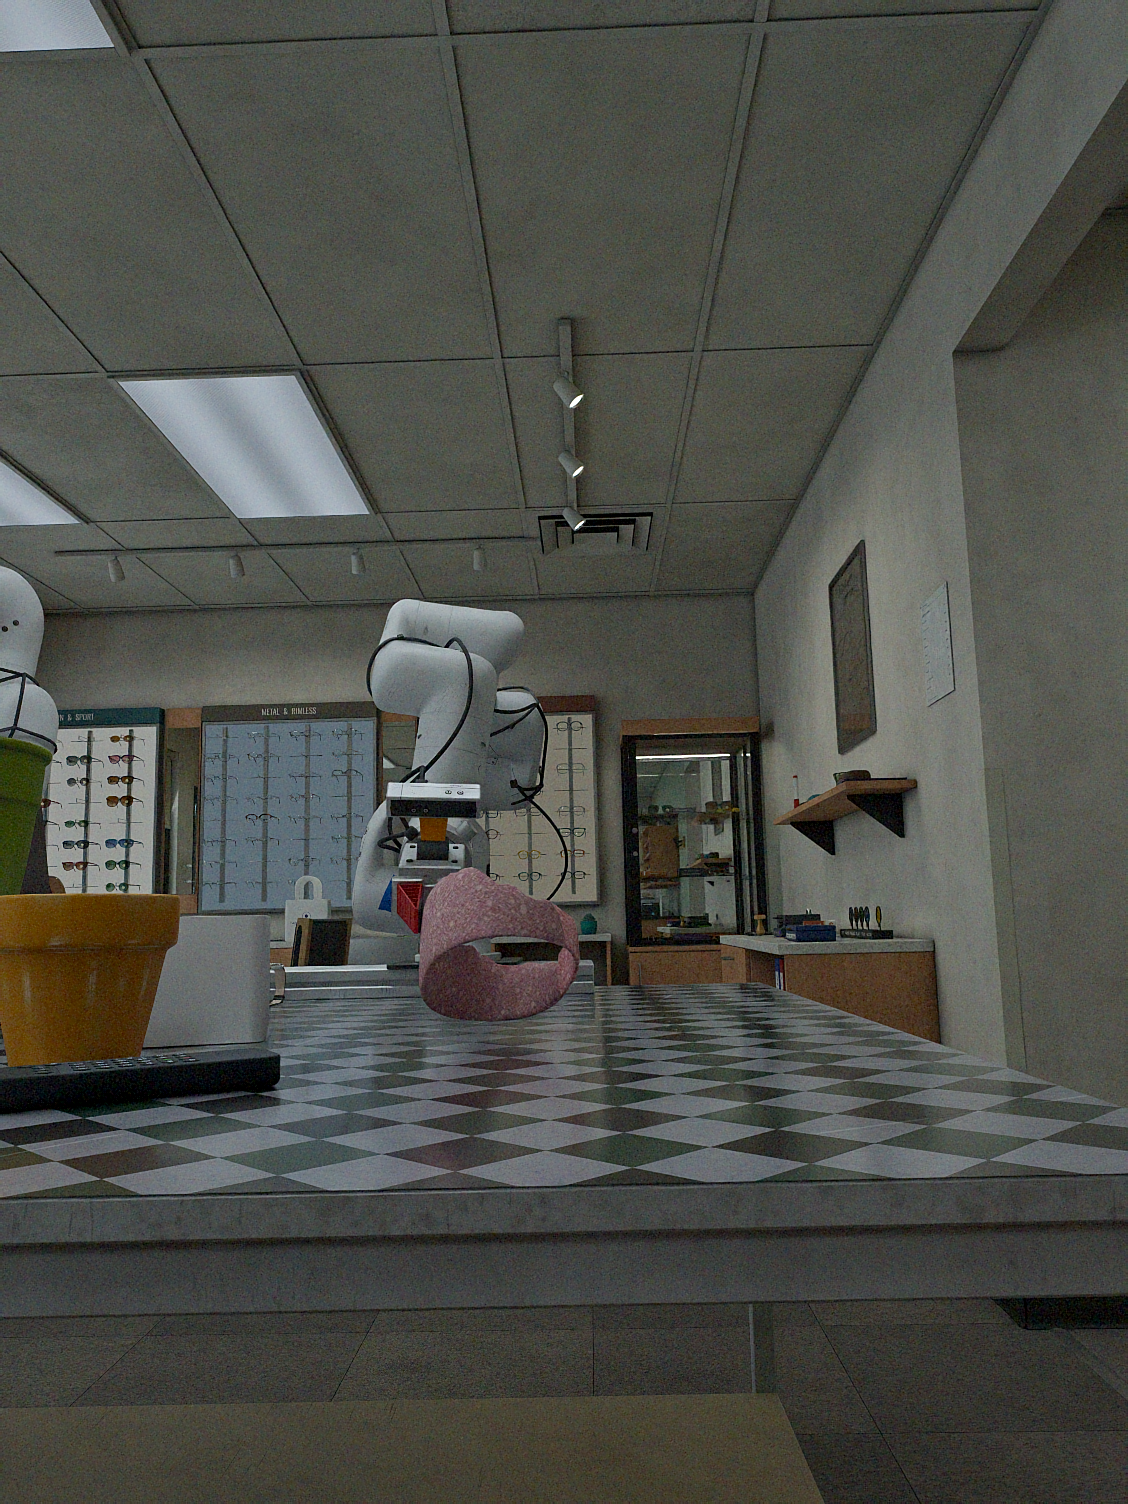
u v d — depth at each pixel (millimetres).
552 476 4196
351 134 2351
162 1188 434
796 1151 475
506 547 4984
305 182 2500
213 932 968
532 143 2392
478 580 5458
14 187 2494
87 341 3154
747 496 4442
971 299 2503
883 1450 1818
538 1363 2206
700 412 3689
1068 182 2030
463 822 1118
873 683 3438
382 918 1182
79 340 3148
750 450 4001
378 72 2182
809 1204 422
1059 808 2483
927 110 2321
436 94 2243
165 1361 2261
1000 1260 428
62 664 5827
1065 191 2055
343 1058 839
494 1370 2177
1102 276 2658
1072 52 1970
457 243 2738
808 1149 478
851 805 3484
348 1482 1311
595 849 5552
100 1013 778
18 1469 1362
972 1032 2624
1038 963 2437
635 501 4467
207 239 2699
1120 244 2668
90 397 3487
